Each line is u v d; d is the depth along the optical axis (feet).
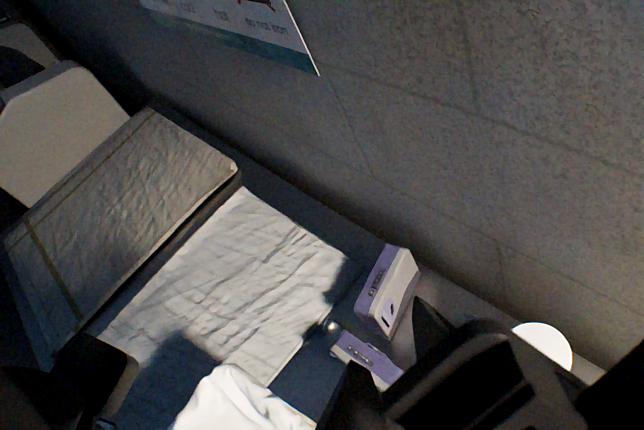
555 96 0.980
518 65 0.985
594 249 1.327
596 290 1.502
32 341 2.661
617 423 0.244
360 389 0.528
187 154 3.391
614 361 1.852
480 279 2.176
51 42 9.483
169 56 2.929
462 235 1.916
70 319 2.672
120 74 5.231
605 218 1.181
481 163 1.395
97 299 2.716
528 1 0.836
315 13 1.360
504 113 1.143
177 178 3.263
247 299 2.451
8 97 3.718
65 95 4.015
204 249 2.761
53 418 0.668
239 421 1.581
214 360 2.258
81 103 4.165
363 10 1.196
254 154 3.370
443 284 2.240
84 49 6.002
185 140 3.508
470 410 0.244
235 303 2.452
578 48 0.841
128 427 2.119
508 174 1.341
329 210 2.723
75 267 2.967
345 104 1.708
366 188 2.267
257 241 2.694
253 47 1.826
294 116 2.173
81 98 4.147
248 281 2.526
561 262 1.523
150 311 2.561
